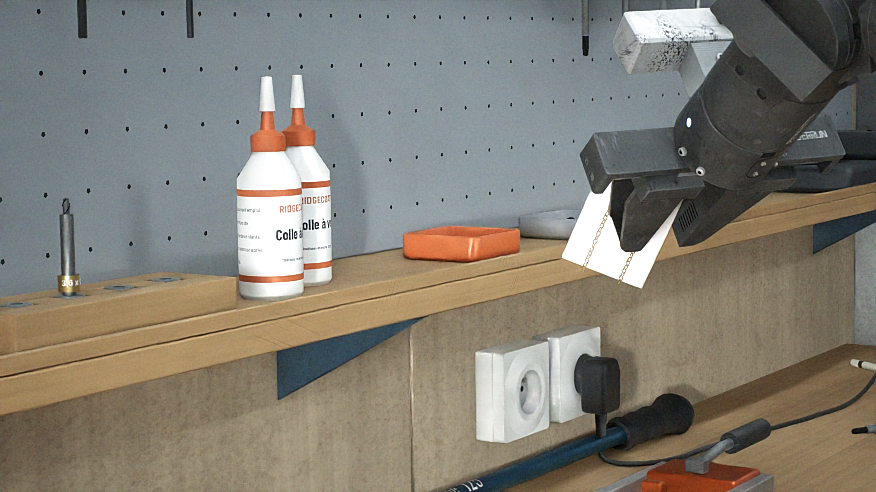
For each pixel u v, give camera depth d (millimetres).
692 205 1036
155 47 1210
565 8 1677
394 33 1445
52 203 1136
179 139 1234
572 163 1702
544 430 1709
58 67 1135
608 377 1675
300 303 1108
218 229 1273
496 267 1302
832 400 1993
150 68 1206
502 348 1610
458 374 1576
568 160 1695
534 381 1634
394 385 1493
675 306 1937
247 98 1293
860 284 2389
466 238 1357
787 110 899
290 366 1349
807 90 848
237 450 1325
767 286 2147
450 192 1525
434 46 1494
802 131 926
